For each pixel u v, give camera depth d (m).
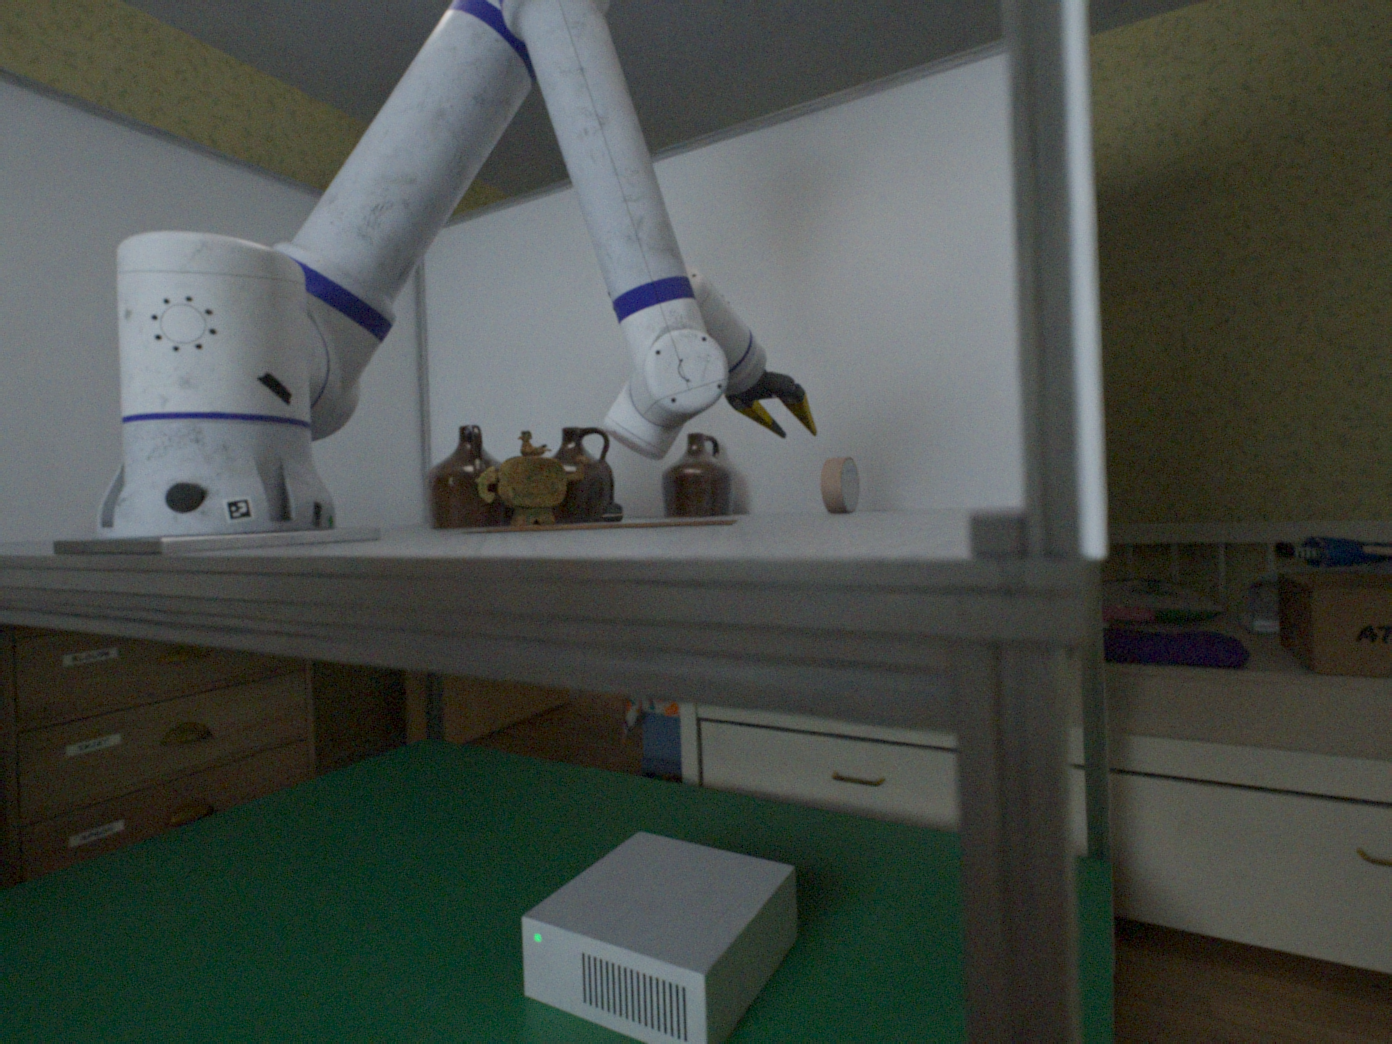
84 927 1.256
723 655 0.341
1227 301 2.218
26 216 1.468
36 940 1.221
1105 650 1.564
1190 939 1.481
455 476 1.312
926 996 1.005
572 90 0.810
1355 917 1.327
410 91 0.890
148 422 0.659
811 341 1.679
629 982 0.947
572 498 1.396
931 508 1.553
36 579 0.684
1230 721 1.437
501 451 2.157
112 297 1.591
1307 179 2.122
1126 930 1.519
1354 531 2.039
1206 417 2.248
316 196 2.006
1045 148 0.265
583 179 0.828
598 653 0.386
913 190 1.561
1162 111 2.291
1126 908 1.502
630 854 1.211
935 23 2.292
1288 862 1.372
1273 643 1.702
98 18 2.018
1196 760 1.443
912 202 1.562
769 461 1.735
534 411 2.092
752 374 1.071
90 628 0.654
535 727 3.104
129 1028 0.999
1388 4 2.031
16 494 1.440
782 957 1.097
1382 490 2.053
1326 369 2.108
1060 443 0.261
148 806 1.710
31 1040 0.982
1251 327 2.191
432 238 0.948
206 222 1.764
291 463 0.716
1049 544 0.267
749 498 1.762
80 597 0.662
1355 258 2.073
